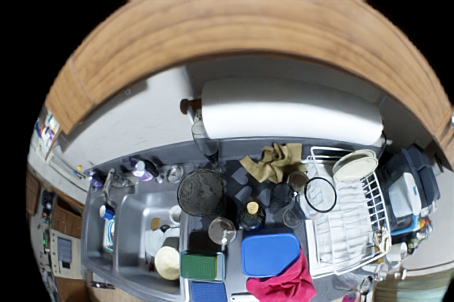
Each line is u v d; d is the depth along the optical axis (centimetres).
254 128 16.2
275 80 13.3
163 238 59.5
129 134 38.7
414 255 42.7
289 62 23.3
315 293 35.5
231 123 15.3
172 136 45.4
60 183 56.7
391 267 34.9
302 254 40.8
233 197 50.4
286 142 50.0
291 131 16.7
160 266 50.0
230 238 32.9
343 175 44.7
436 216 25.4
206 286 38.1
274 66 24.8
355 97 13.4
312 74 25.5
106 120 28.2
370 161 33.5
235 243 44.5
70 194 78.6
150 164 45.1
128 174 55.7
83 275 59.1
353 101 13.1
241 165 55.3
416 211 20.5
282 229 45.9
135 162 43.2
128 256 47.8
